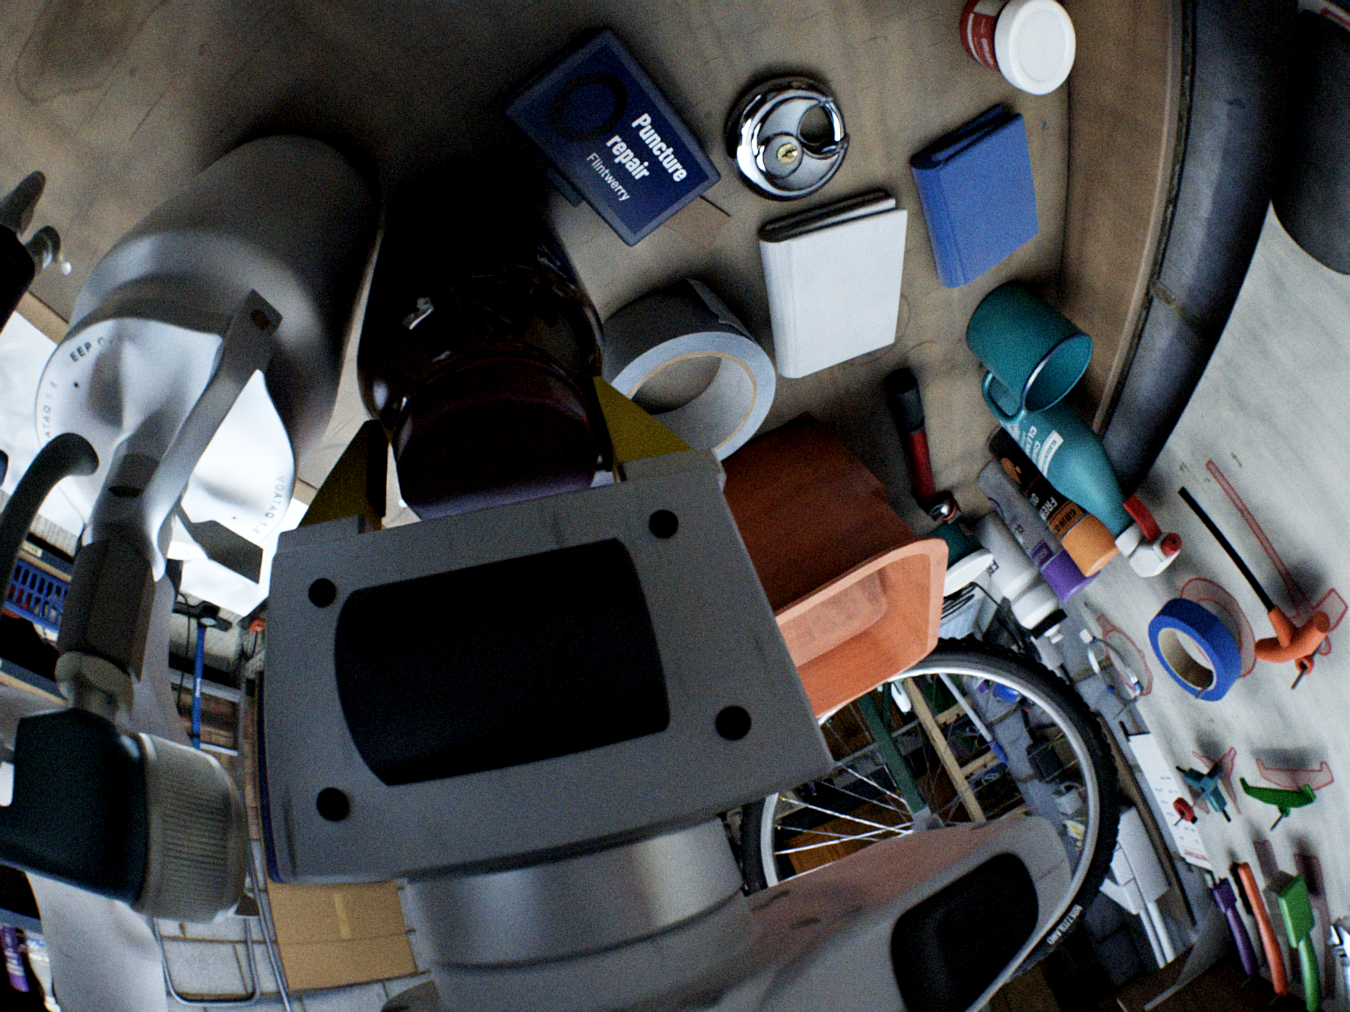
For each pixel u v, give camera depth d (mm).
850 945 58
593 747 83
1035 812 1340
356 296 157
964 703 1605
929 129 248
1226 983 272
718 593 103
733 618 100
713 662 95
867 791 5234
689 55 187
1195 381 302
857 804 5212
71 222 106
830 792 5271
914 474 530
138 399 76
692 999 53
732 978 56
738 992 51
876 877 83
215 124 125
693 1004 53
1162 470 355
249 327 88
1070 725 673
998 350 376
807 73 207
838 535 342
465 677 73
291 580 93
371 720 69
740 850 799
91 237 119
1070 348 378
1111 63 182
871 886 78
